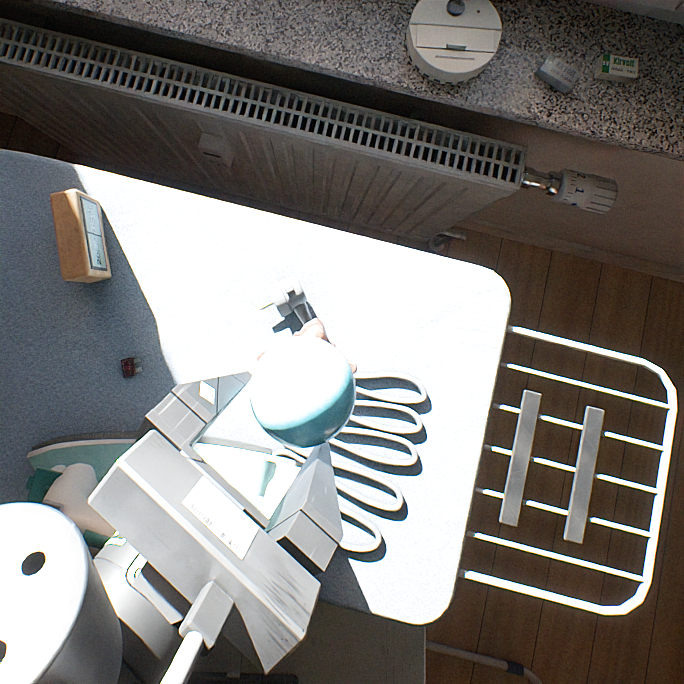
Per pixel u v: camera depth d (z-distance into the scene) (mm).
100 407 550
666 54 652
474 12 619
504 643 1324
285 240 576
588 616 1334
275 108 722
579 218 1142
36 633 141
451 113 778
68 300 565
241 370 556
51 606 146
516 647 1323
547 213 1166
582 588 1343
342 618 587
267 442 546
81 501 415
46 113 965
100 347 558
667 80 647
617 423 1400
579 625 1331
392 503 539
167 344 559
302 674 579
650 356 1425
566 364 1421
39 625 142
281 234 577
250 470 489
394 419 550
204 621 168
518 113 640
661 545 1359
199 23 653
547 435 1395
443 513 538
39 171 584
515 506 544
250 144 834
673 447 1393
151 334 561
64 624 142
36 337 559
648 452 1391
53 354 557
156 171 1264
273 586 184
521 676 1314
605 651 1323
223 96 724
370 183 876
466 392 555
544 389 1411
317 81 787
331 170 865
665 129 638
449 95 642
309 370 311
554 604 1338
